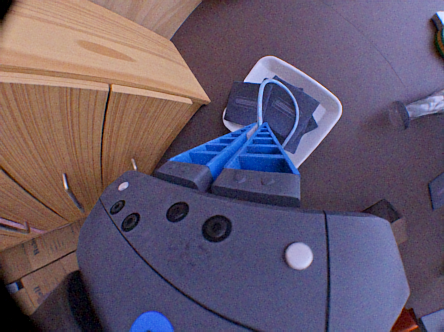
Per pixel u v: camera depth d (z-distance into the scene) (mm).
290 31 229
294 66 245
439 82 94
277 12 228
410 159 158
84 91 85
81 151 136
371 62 169
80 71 75
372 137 198
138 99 163
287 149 263
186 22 347
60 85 56
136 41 197
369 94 187
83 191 207
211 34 313
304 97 216
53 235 336
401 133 164
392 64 147
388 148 183
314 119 236
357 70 188
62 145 97
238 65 297
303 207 281
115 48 135
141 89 165
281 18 228
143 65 184
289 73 237
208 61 330
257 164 70
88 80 89
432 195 125
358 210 224
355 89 199
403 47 122
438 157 118
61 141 92
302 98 218
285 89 212
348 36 177
